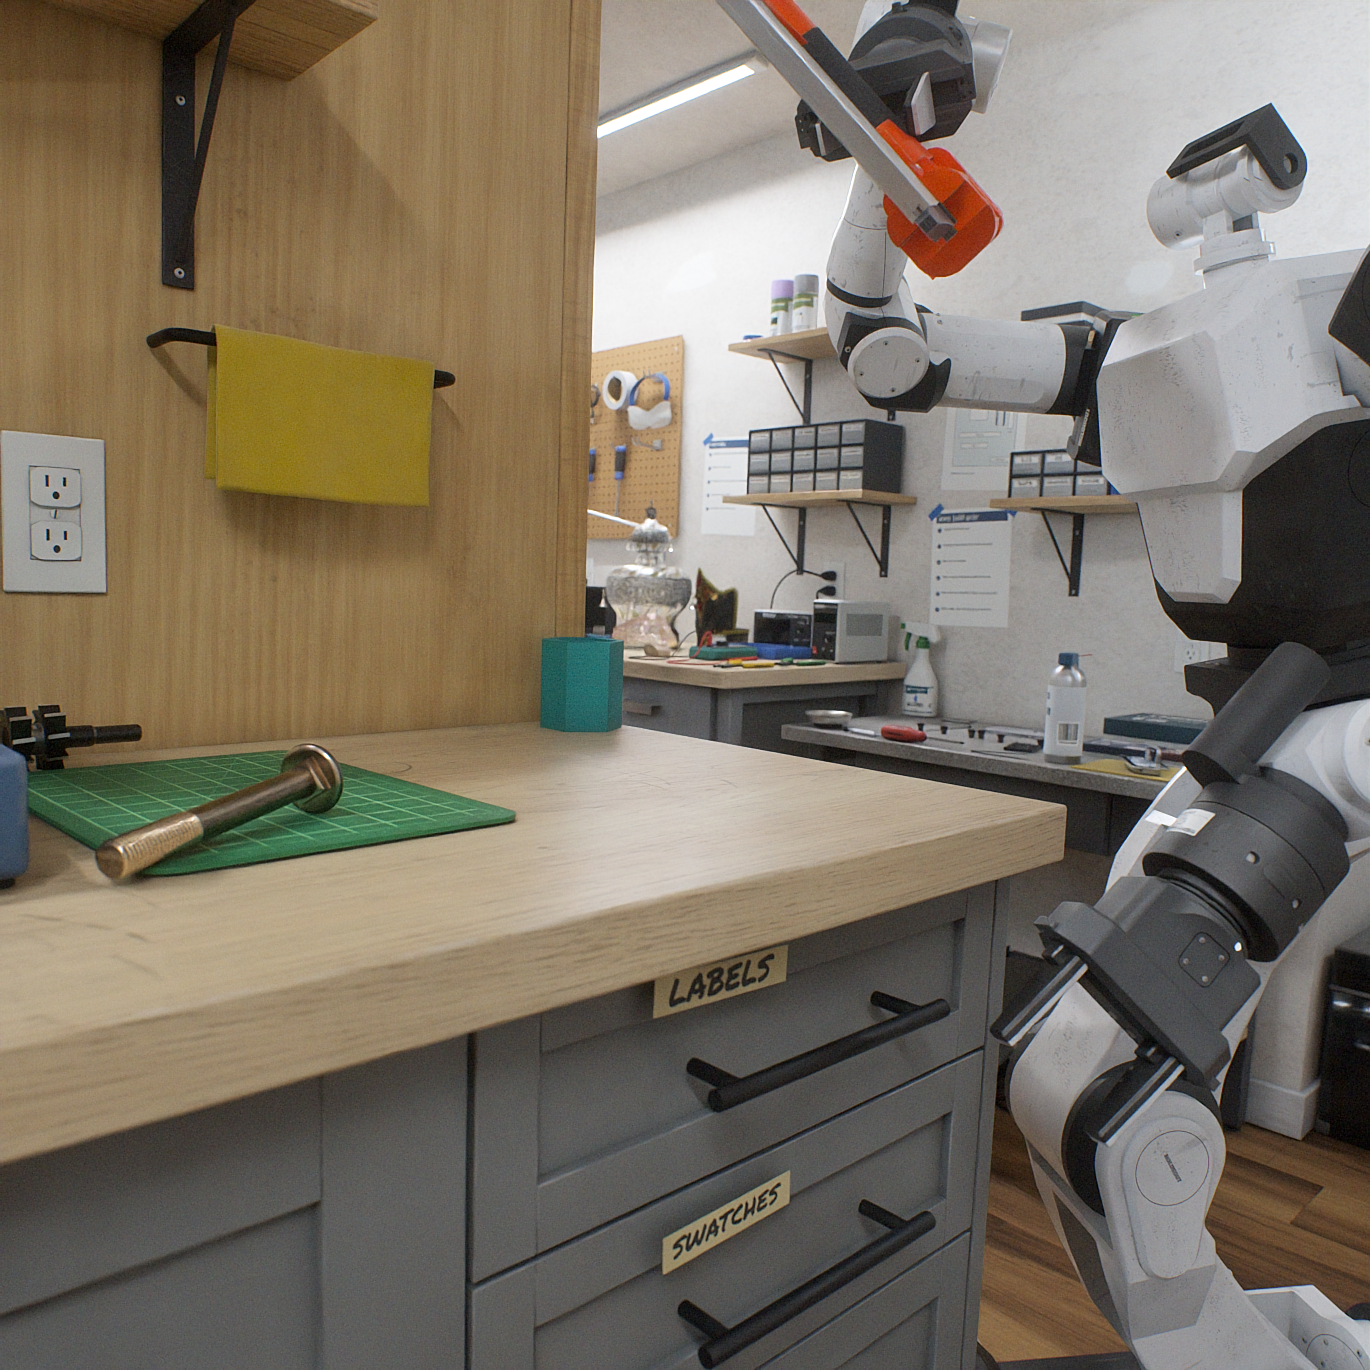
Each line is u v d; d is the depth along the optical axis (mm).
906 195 616
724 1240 648
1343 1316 1096
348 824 625
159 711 884
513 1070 521
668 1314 622
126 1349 417
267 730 947
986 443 2610
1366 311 751
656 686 2563
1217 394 850
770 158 3054
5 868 483
